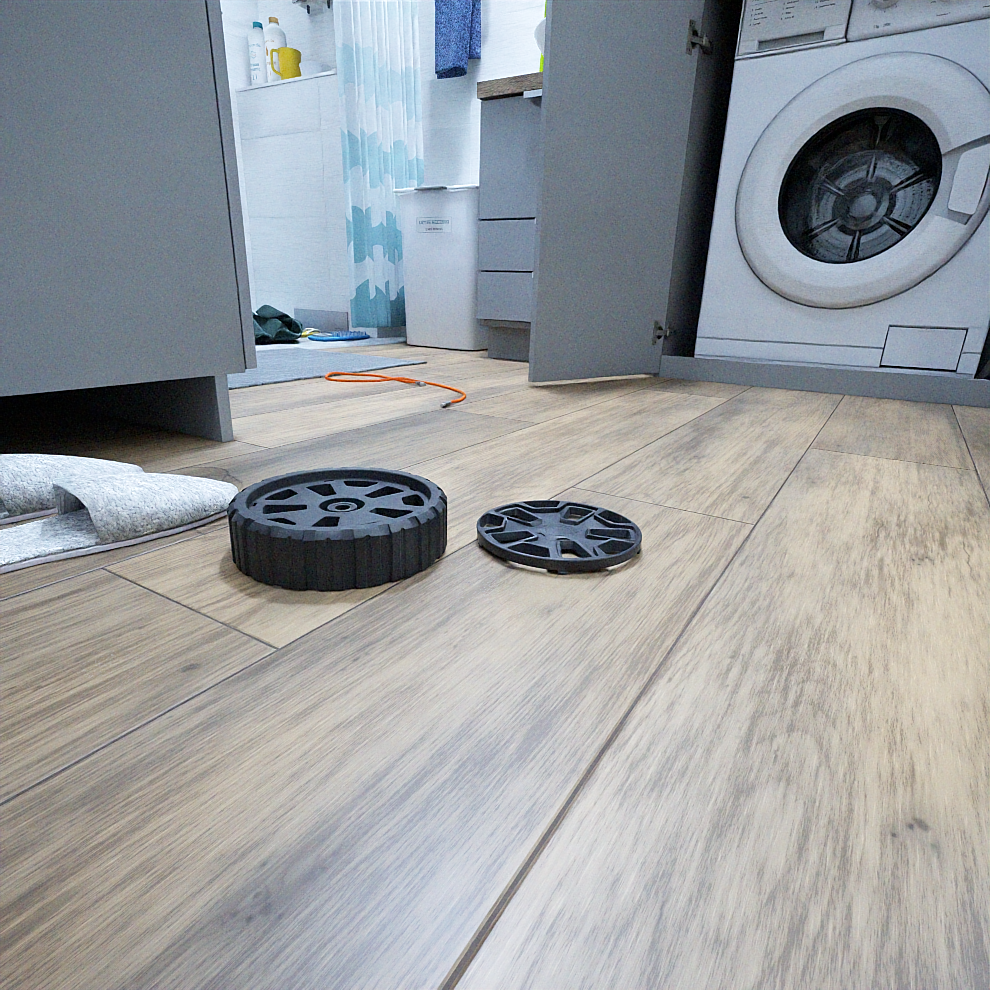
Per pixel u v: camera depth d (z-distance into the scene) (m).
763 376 1.528
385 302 2.326
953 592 0.482
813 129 1.375
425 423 1.010
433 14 2.240
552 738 0.310
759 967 0.210
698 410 1.201
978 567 0.529
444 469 0.759
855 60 1.327
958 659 0.393
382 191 2.235
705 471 0.787
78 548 0.493
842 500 0.691
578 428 1.010
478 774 0.286
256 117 2.606
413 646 0.384
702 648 0.393
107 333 0.701
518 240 1.787
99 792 0.271
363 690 0.342
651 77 1.370
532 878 0.237
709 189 1.712
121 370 0.721
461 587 0.462
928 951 0.218
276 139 2.579
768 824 0.265
